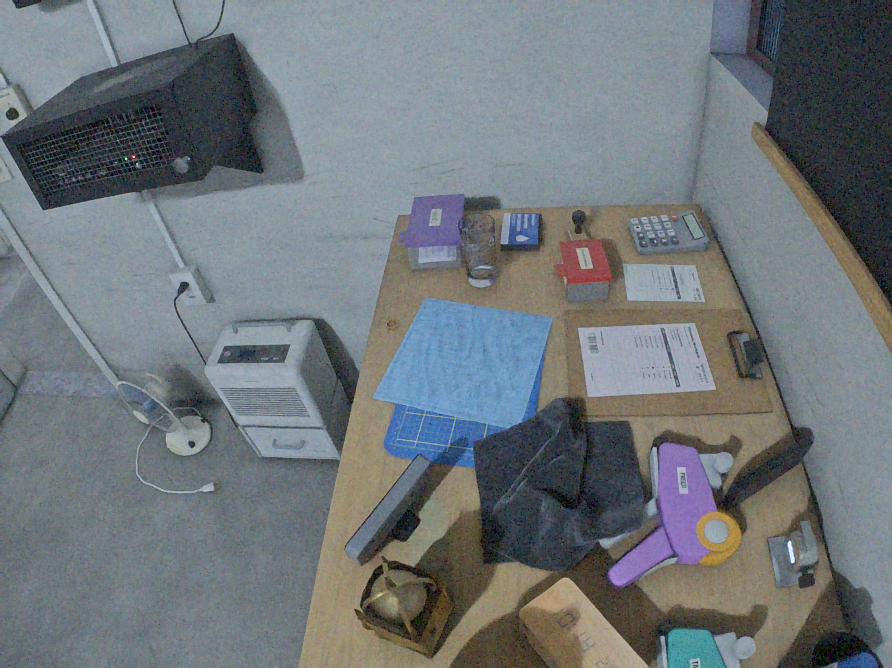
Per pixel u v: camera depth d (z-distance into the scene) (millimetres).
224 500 1743
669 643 526
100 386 2200
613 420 795
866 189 518
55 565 1585
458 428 820
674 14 942
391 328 987
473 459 779
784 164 708
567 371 873
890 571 465
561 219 1165
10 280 3029
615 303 966
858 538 534
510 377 874
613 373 851
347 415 1870
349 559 693
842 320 603
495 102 1136
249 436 1752
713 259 1018
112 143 1056
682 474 675
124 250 1520
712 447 735
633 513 644
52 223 1453
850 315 582
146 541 1646
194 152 931
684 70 1028
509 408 832
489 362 902
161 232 1446
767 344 856
